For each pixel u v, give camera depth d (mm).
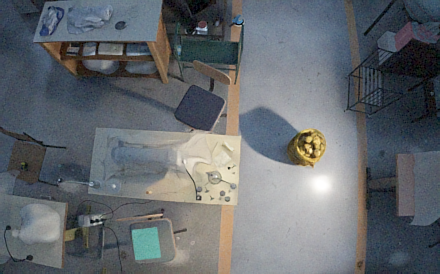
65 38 2296
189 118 2632
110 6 2324
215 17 3330
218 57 2770
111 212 2763
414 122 3122
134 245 2421
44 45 2391
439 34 2400
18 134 2291
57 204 2209
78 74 3107
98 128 2343
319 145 2705
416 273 2744
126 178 2260
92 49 2691
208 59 2765
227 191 2244
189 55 2774
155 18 2330
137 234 2442
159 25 2567
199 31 3298
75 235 2576
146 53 2681
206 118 2633
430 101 2849
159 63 2728
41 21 2292
